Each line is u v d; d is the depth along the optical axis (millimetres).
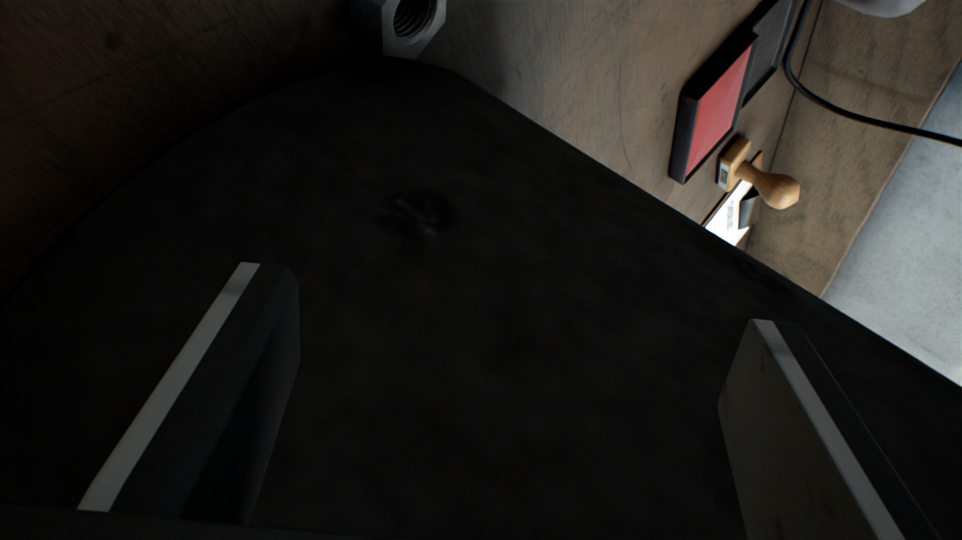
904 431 198
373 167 236
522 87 379
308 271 211
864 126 770
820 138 830
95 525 62
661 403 189
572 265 218
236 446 97
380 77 276
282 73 255
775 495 110
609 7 400
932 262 919
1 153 200
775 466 111
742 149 719
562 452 181
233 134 241
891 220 910
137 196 229
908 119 724
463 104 282
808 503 100
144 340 209
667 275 225
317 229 219
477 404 188
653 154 586
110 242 223
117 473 80
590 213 241
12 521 61
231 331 105
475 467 180
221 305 110
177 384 94
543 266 216
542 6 351
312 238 217
